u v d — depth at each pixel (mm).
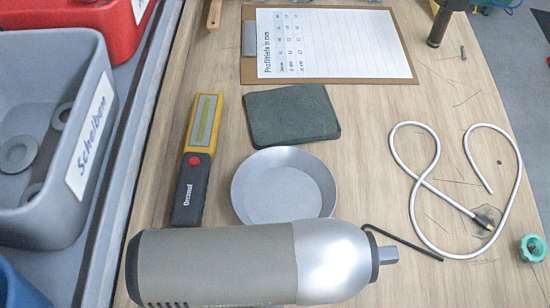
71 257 173
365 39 782
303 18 814
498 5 1964
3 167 192
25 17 202
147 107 604
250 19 809
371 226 559
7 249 173
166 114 617
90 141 175
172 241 291
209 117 640
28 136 203
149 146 573
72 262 172
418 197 592
